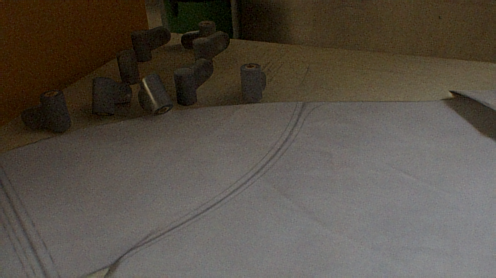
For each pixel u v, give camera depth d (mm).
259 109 462
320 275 281
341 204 334
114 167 387
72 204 350
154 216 333
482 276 275
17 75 492
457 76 505
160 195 353
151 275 290
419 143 394
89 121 464
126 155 402
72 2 544
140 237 316
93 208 344
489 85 484
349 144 399
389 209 327
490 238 300
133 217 334
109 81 458
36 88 518
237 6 2067
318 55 575
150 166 385
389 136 406
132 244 311
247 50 601
